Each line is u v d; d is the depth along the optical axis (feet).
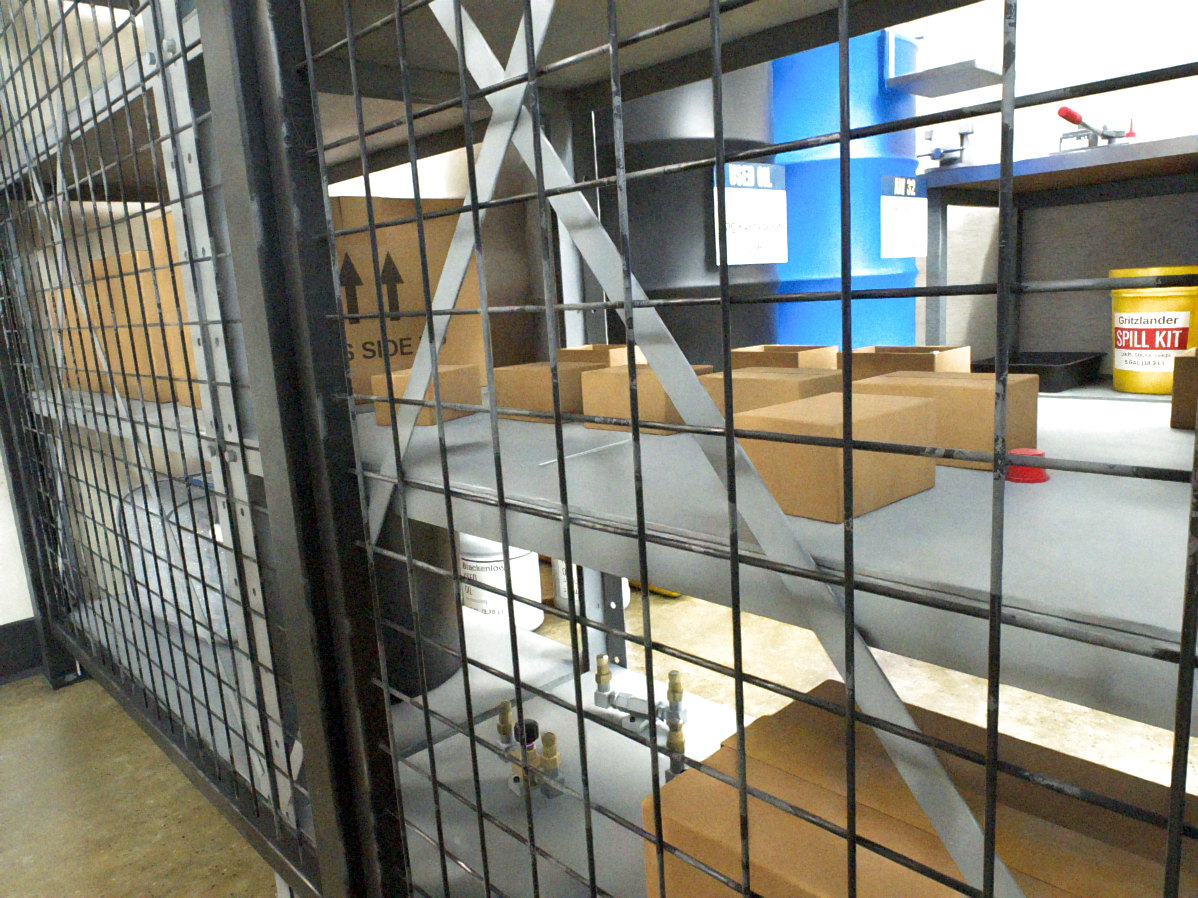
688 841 1.532
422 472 1.793
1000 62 10.395
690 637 4.913
